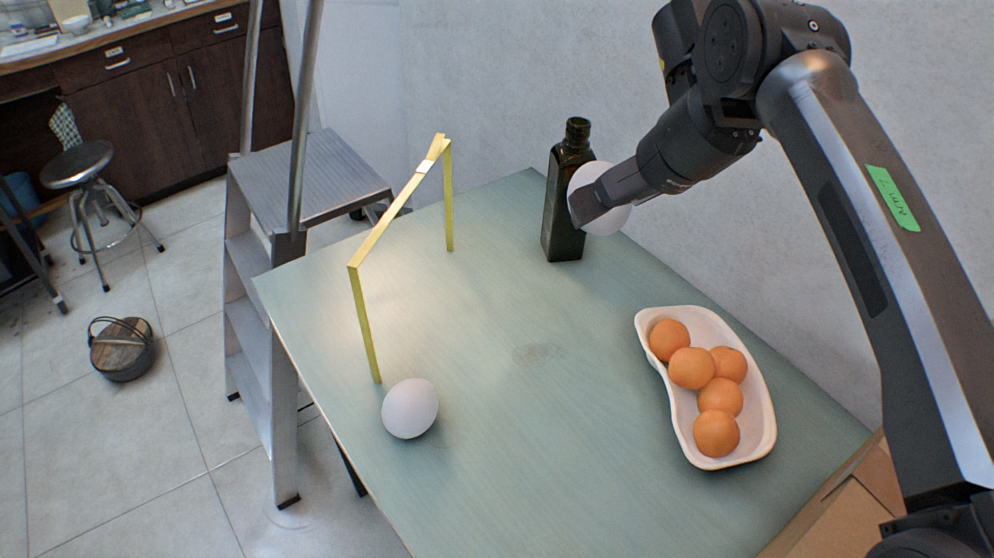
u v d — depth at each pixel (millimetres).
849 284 193
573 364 715
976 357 148
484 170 1229
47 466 1271
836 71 212
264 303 770
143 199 2198
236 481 1334
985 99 388
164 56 1836
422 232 903
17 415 1380
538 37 892
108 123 1831
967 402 139
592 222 485
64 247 1999
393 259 851
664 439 634
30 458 1281
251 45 939
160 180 2135
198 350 1651
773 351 739
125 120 1875
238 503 1287
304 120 781
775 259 688
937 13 392
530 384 689
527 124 1026
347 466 1203
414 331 745
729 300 788
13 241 1689
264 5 1981
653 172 379
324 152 1084
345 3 1508
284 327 739
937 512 140
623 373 706
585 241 902
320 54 1649
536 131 1012
